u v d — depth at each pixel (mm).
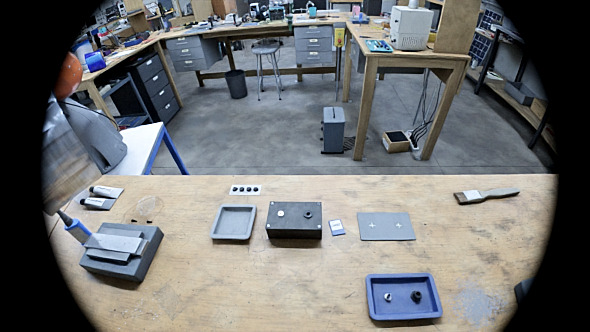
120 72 2024
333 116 1808
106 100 3318
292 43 4781
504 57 2793
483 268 342
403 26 1241
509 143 1964
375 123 2297
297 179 521
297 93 2908
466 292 318
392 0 5941
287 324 310
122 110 2332
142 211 474
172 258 392
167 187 525
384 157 1909
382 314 306
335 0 3714
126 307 326
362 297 331
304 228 386
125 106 2296
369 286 329
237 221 442
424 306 310
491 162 1789
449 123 2243
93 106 3210
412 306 312
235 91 2817
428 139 1717
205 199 492
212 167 1943
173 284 357
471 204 439
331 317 313
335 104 2636
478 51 3196
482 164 1779
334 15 2415
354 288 341
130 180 550
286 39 5088
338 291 340
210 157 2041
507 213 414
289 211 414
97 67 1569
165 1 5728
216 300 337
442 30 1214
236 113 2612
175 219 455
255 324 311
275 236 407
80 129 642
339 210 451
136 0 2339
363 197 472
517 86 2380
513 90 2260
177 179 543
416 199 459
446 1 1101
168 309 327
